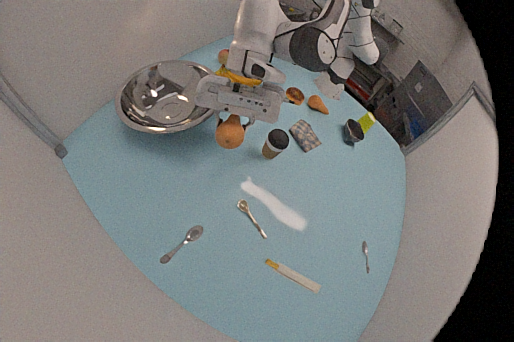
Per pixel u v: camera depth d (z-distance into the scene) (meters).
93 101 0.551
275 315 0.297
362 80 1.883
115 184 0.462
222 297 0.332
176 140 0.538
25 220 0.140
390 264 0.303
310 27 0.192
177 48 0.710
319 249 0.383
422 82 0.547
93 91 0.523
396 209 0.417
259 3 0.215
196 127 0.564
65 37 0.306
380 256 0.334
